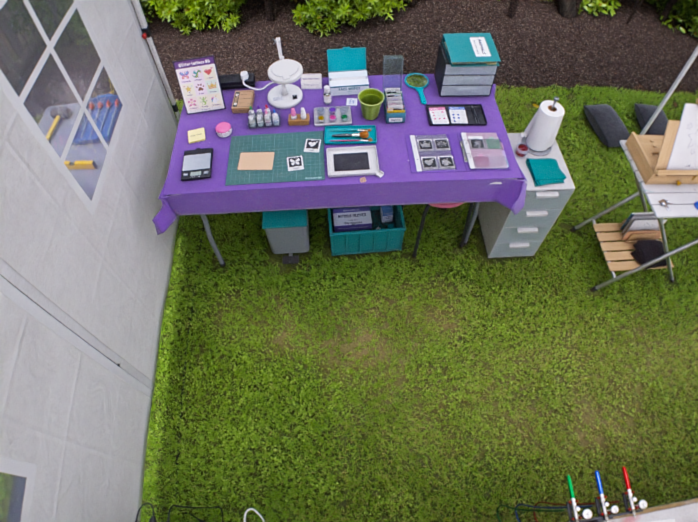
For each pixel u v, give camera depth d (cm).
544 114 197.0
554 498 194.0
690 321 233.5
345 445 209.0
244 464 204.0
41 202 133.2
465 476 200.7
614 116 302.1
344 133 206.1
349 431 212.2
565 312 240.3
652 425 207.5
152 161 225.6
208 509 194.5
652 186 189.9
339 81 216.7
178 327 239.9
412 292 247.8
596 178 286.2
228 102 219.1
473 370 225.8
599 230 250.9
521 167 211.0
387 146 201.9
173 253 251.5
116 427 173.6
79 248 155.3
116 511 163.9
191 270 257.4
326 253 261.5
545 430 209.7
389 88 210.0
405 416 214.2
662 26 383.5
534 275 250.9
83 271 157.3
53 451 130.1
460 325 238.0
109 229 178.5
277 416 213.4
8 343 114.8
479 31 369.6
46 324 133.4
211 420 214.1
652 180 188.0
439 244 263.2
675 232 262.2
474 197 203.0
